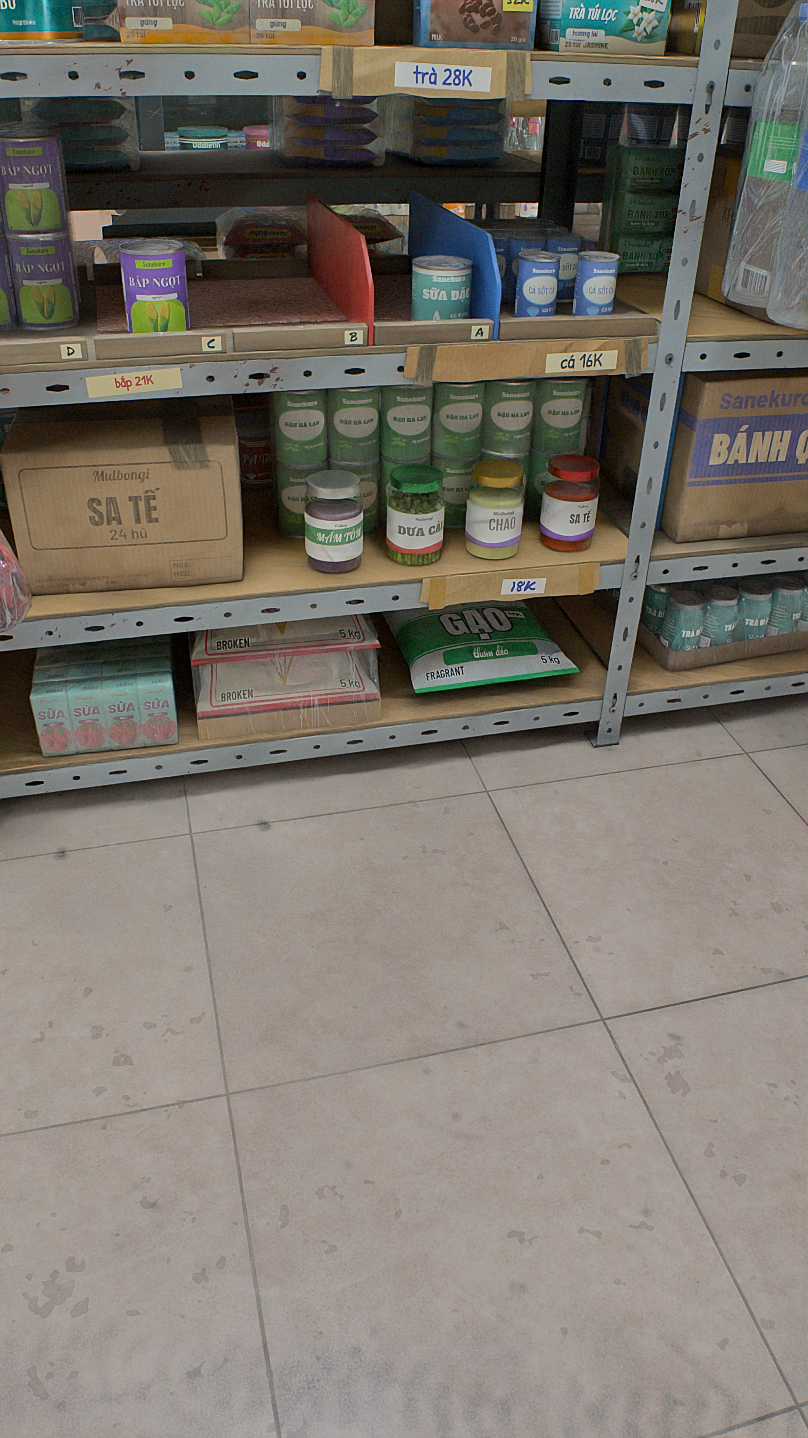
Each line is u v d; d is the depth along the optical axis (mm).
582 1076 1181
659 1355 928
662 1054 1208
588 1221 1036
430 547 1465
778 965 1326
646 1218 1039
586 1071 1187
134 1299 957
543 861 1479
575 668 1657
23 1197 1037
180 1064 1179
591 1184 1070
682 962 1327
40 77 1014
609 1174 1080
